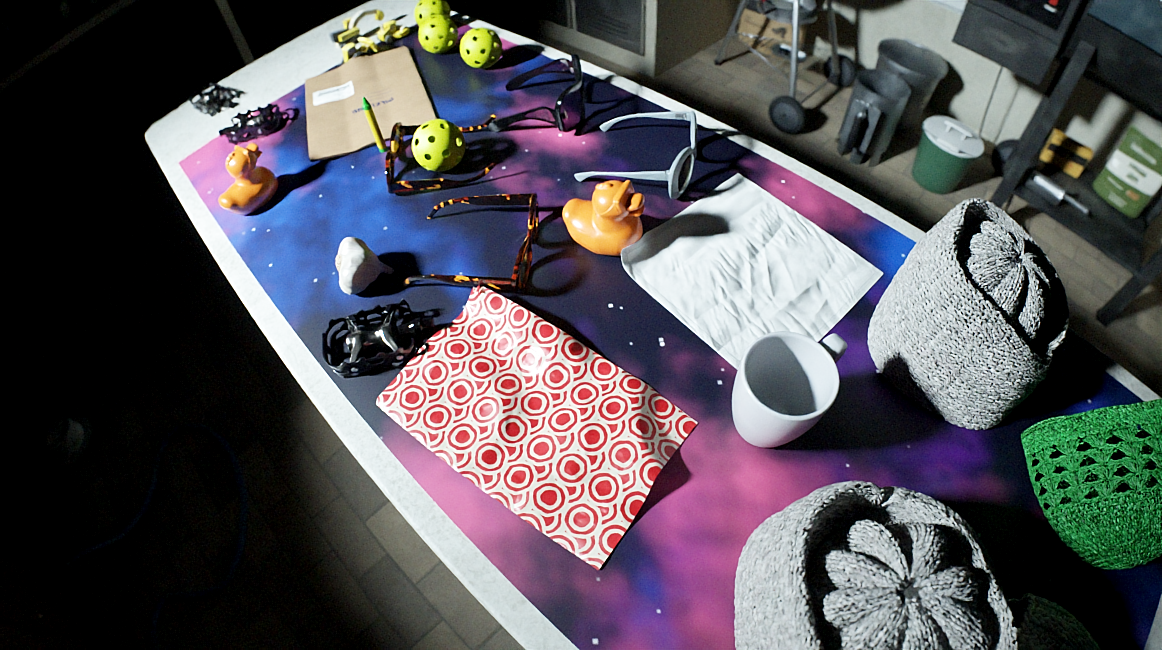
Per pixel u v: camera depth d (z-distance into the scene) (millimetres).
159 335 1561
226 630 1038
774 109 1869
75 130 1971
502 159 761
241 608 1070
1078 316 1367
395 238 685
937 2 1679
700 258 632
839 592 304
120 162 2204
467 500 487
